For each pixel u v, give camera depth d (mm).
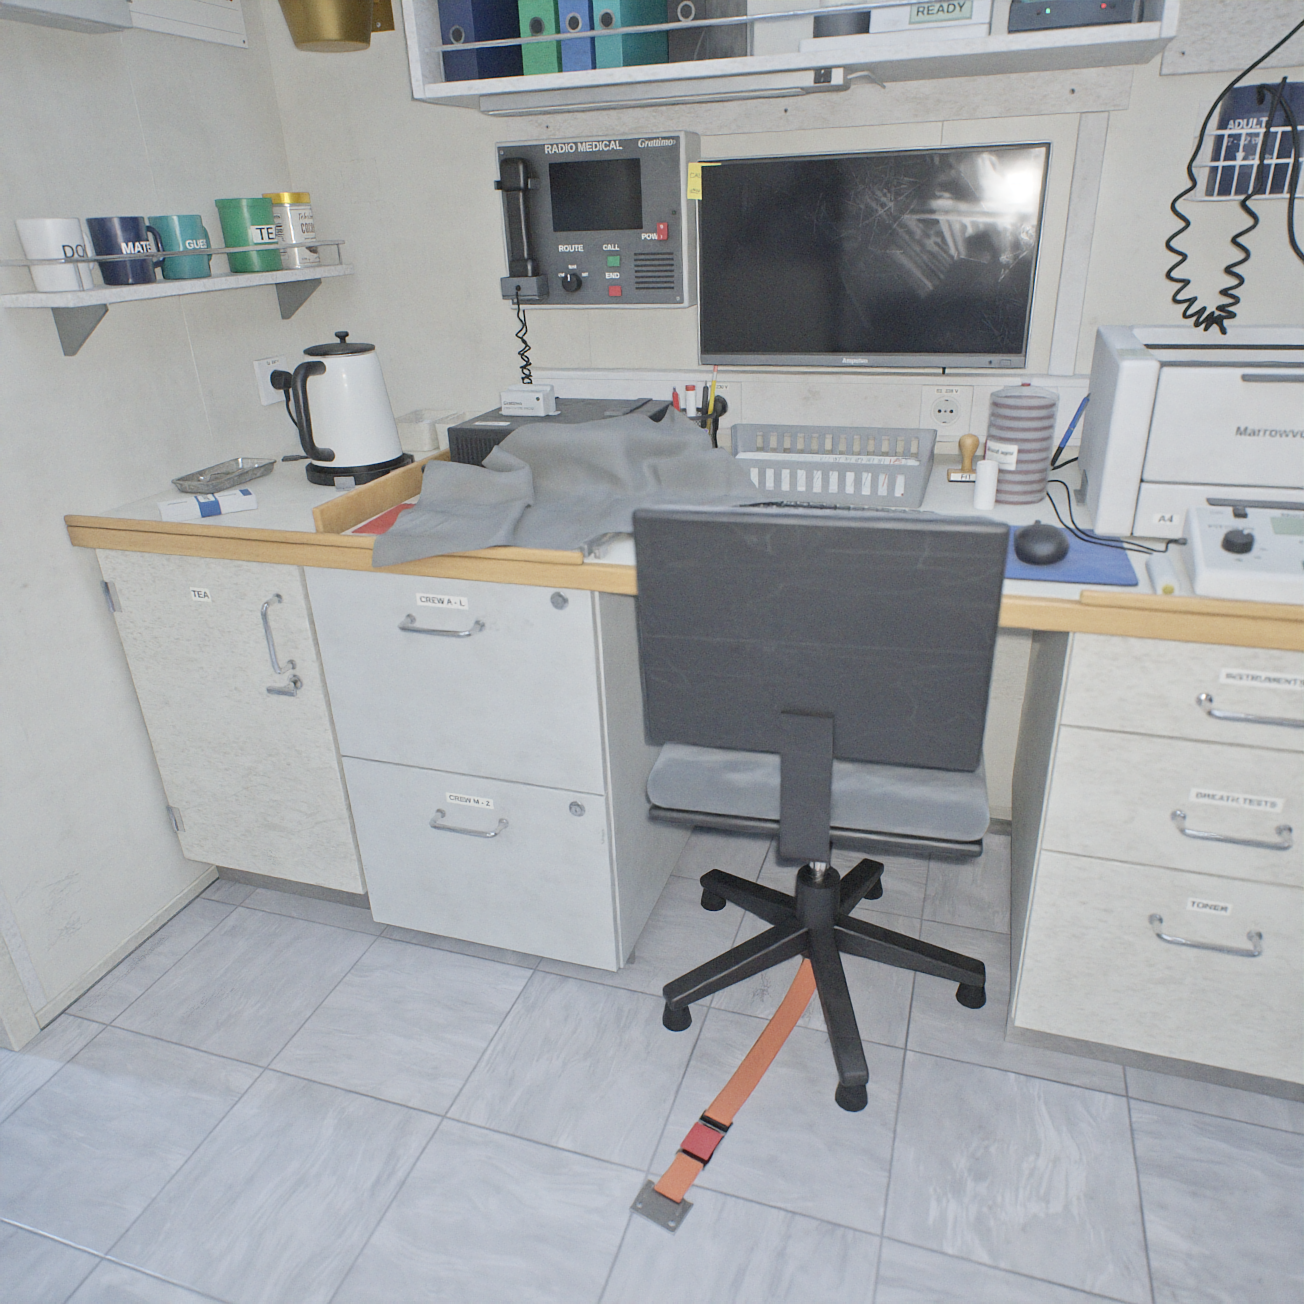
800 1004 1531
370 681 1472
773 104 1571
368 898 1772
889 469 1404
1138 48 1250
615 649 1394
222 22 1688
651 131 1645
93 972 1629
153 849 1736
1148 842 1185
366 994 1591
